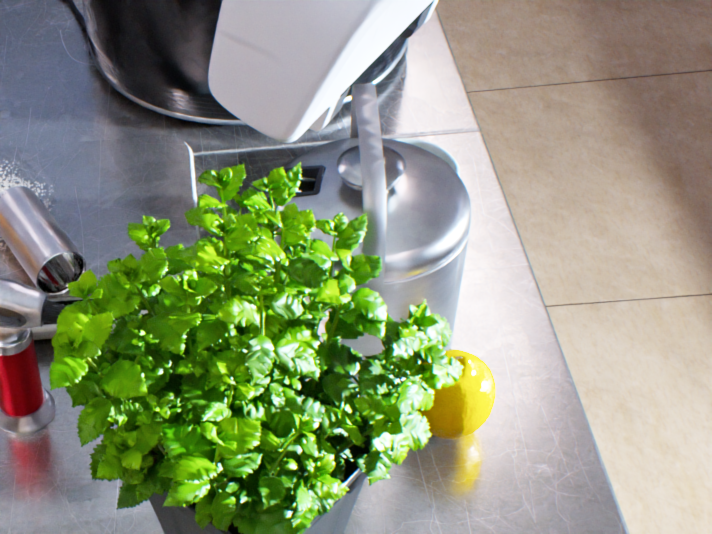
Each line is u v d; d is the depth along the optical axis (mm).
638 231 2293
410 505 952
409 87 1298
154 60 1251
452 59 1322
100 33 1301
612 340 2126
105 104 1340
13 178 1228
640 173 2397
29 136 1318
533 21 2767
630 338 2125
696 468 1934
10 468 1021
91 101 1347
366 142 887
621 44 2674
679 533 1861
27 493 1002
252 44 420
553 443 975
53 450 1029
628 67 2619
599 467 955
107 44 1297
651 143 2451
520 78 2636
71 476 1008
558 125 2520
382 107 1281
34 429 1041
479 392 938
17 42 1440
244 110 441
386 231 904
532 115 2550
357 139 985
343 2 394
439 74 1307
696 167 2390
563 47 2691
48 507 990
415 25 537
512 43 2722
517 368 1030
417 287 914
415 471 972
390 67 1298
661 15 2727
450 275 929
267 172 1234
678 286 2191
